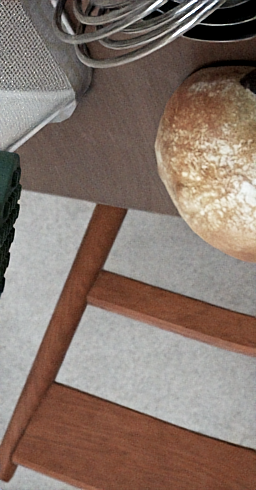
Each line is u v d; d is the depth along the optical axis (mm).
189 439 986
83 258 1073
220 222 428
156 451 985
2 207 150
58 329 1048
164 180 460
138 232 1746
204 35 352
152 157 526
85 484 976
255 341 1008
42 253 1785
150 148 520
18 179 164
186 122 424
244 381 1510
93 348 1630
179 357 1570
